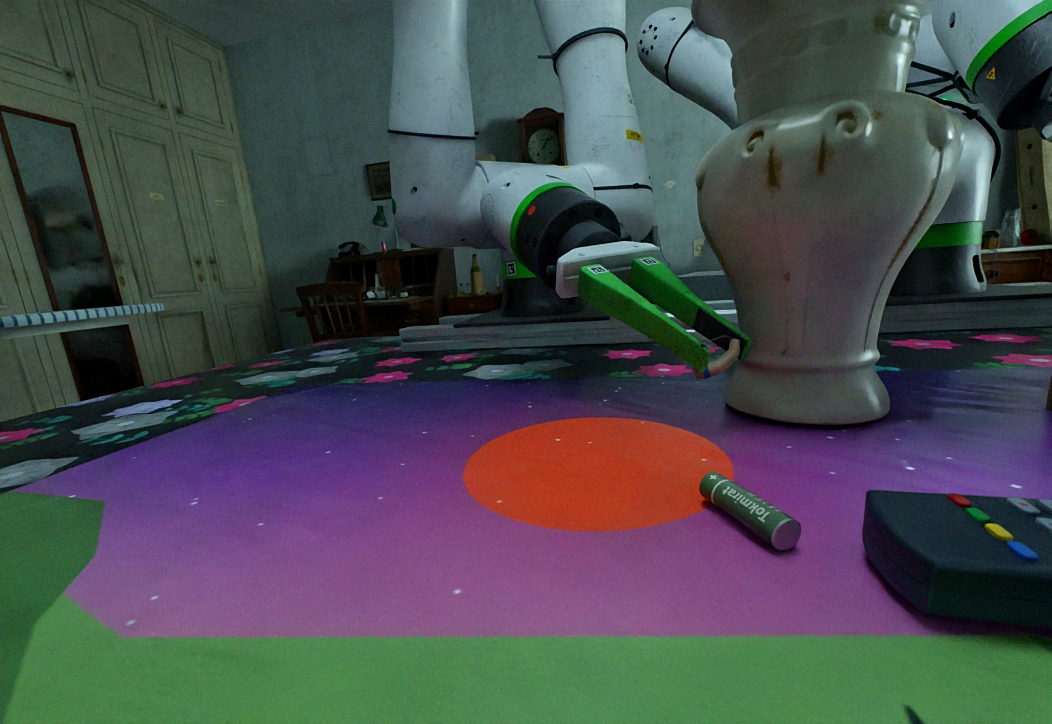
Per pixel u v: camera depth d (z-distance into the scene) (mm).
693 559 187
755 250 305
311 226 3767
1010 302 587
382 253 3419
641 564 186
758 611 157
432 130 604
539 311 752
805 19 269
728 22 310
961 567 138
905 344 550
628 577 179
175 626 172
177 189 3165
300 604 179
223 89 3558
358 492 271
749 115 312
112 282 2741
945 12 492
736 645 144
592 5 558
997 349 492
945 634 142
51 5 2491
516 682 137
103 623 177
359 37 3353
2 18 2289
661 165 3138
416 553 206
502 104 3257
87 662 158
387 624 165
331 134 3559
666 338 335
